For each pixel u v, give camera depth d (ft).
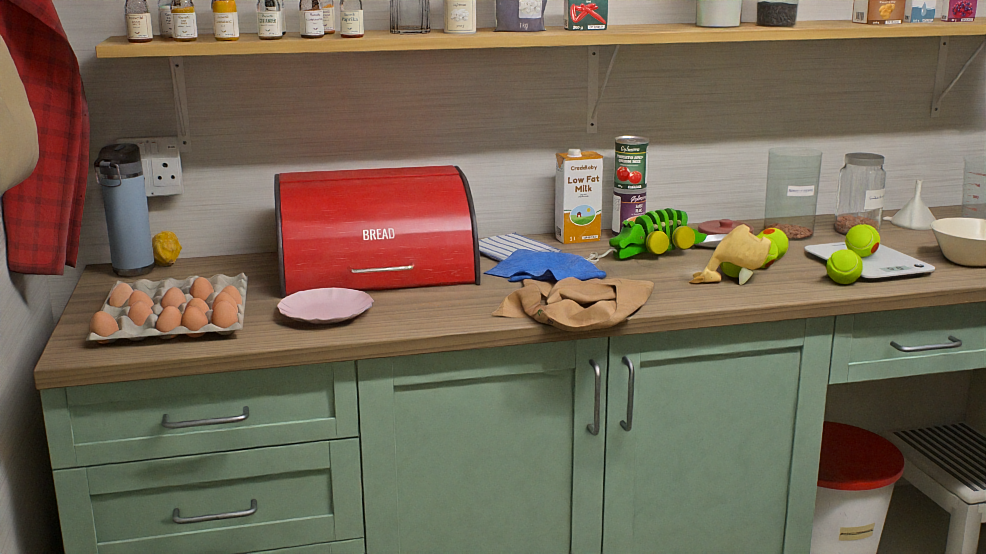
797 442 6.472
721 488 6.470
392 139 7.169
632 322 5.864
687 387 6.186
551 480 6.158
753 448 6.435
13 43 5.735
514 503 6.146
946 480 7.621
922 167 8.244
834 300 6.143
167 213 6.961
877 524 7.425
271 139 6.975
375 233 6.300
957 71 8.056
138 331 5.565
